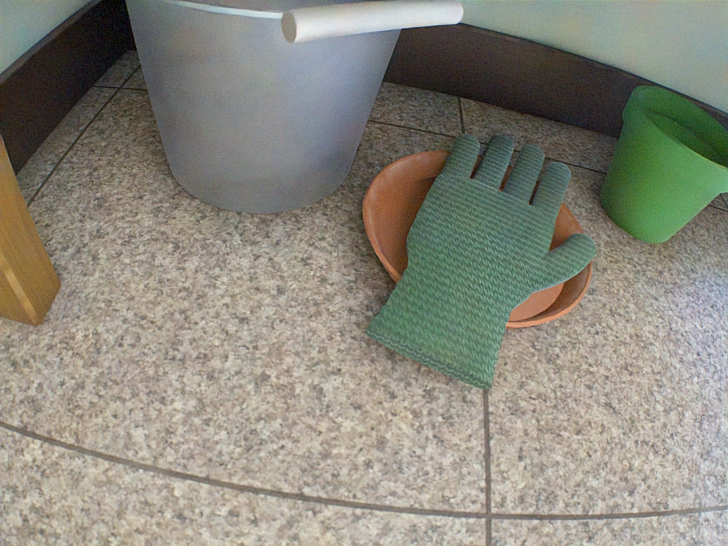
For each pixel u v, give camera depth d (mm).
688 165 297
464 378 239
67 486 196
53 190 311
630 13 381
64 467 201
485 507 224
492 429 252
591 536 218
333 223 330
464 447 243
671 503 232
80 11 345
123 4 405
